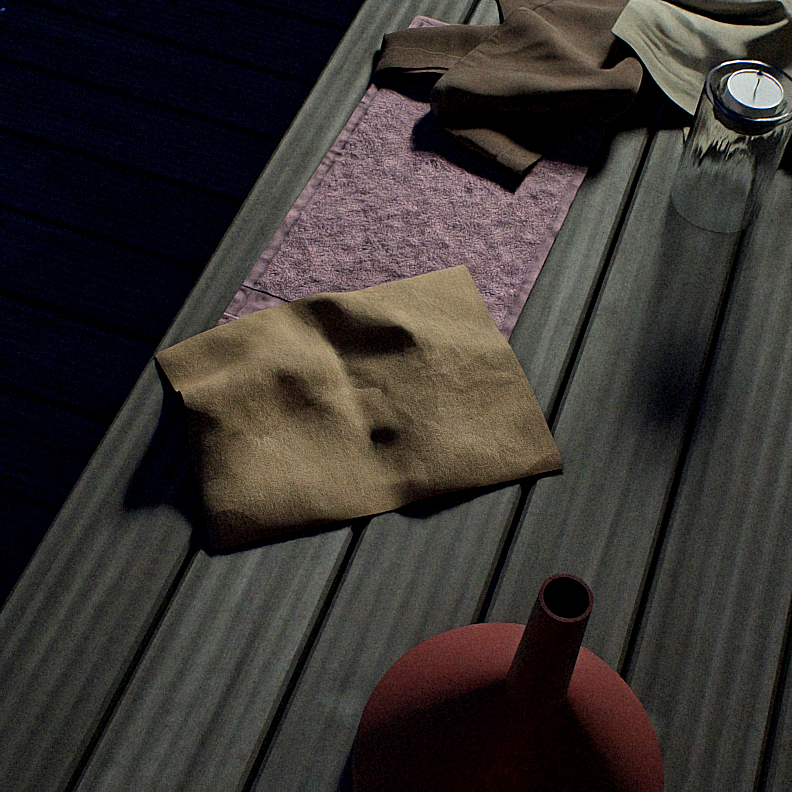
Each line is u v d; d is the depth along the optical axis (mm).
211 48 2277
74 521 822
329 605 829
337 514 832
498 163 1015
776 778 754
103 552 811
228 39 2294
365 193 996
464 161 1023
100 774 731
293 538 825
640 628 807
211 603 796
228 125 2176
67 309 1925
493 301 942
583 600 594
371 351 902
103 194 2063
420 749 683
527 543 834
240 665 774
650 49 1076
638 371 919
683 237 997
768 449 888
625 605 813
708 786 749
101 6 2323
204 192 2089
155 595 796
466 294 942
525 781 653
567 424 889
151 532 821
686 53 1091
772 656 799
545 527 841
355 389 887
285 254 956
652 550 839
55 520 823
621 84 1033
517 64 1061
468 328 922
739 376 922
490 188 1008
